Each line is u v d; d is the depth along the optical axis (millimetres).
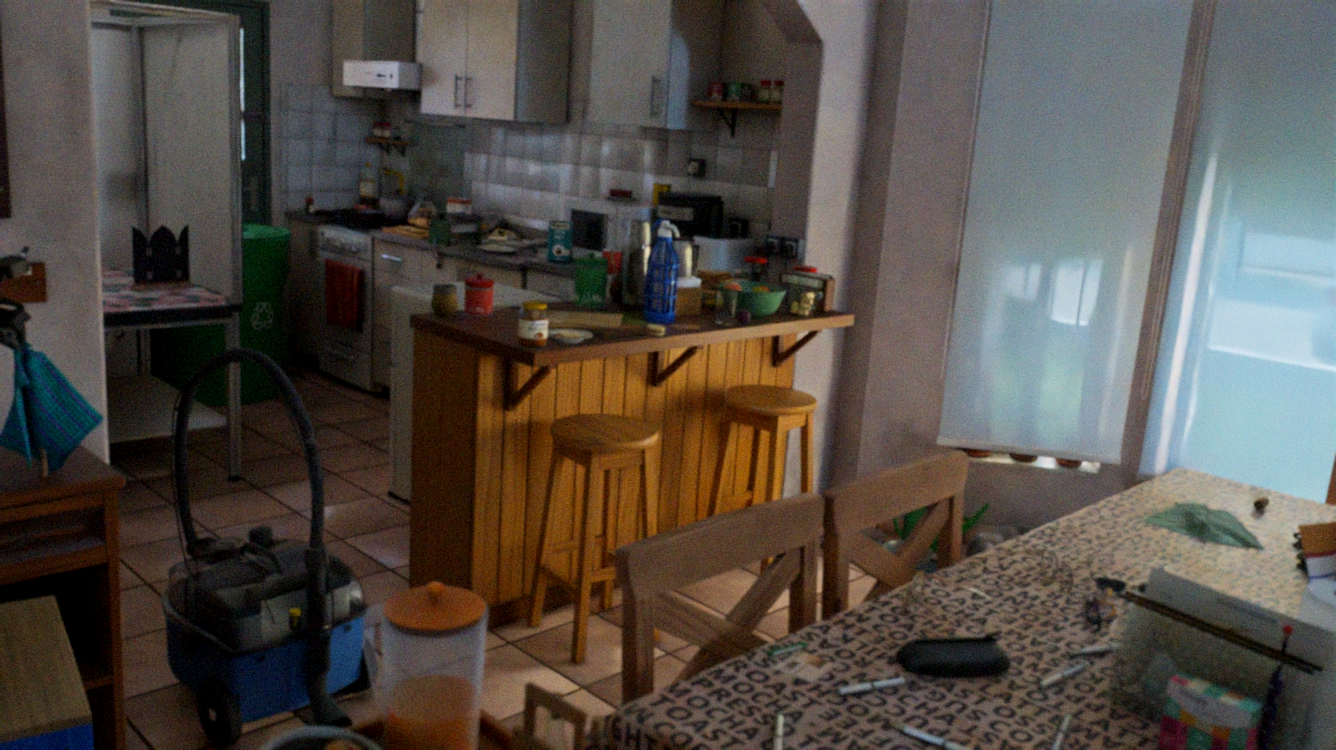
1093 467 4329
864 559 2093
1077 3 3920
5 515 2074
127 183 5038
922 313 4272
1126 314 4101
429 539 3477
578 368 3459
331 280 5968
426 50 5691
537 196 5697
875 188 4242
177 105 4722
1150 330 4135
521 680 3120
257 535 2998
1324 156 3636
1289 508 2581
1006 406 4246
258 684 2688
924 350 4299
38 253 2328
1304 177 3683
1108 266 4079
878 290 4284
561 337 3155
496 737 1488
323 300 6184
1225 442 3949
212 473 4623
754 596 1895
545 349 3052
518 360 3052
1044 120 4017
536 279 4842
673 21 4488
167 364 5602
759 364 4080
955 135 4120
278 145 6258
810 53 4024
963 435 4297
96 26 4823
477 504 3287
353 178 6618
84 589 2378
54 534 2143
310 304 6315
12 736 1626
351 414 5625
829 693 1586
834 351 4391
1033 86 4001
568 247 4800
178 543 3892
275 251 5615
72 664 1821
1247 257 3833
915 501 2189
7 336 2006
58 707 1694
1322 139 3635
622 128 5197
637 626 1692
